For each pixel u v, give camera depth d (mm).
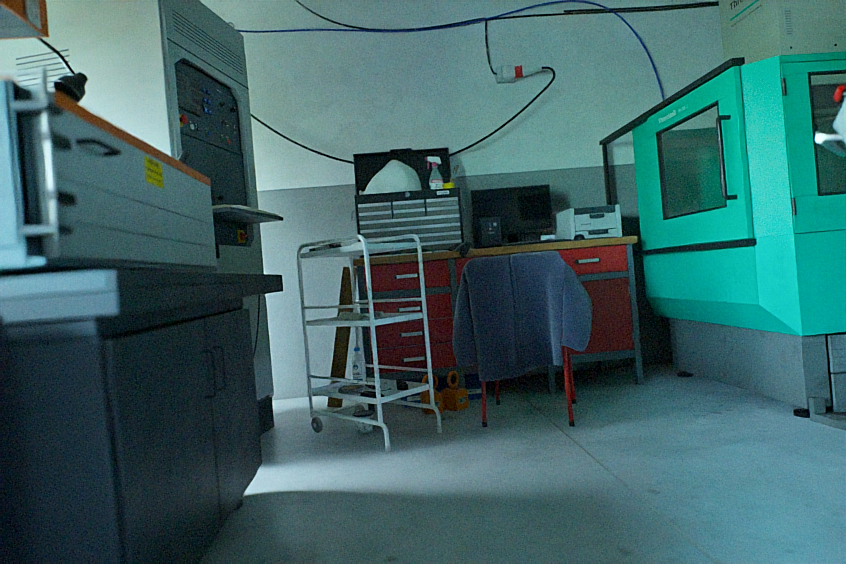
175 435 1296
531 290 2609
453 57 3827
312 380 3753
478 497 1862
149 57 2329
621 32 3909
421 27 3813
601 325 3266
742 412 2567
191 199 1928
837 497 1643
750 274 2444
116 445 1034
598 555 1434
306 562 1525
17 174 1058
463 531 1628
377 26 3792
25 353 1020
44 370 1022
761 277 2392
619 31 3908
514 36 3857
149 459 1150
